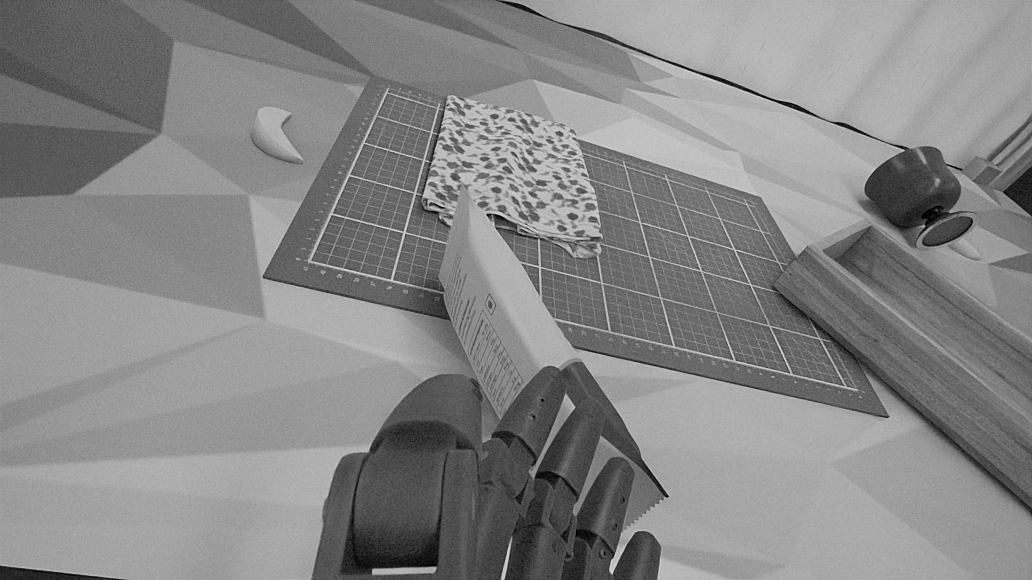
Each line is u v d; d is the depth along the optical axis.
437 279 0.346
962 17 0.869
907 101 0.961
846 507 0.324
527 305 0.249
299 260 0.319
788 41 0.900
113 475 0.211
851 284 0.423
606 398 0.227
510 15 0.808
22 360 0.230
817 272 0.440
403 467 0.055
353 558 0.052
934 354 0.393
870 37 0.892
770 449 0.338
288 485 0.229
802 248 0.561
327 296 0.310
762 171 0.684
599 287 0.395
